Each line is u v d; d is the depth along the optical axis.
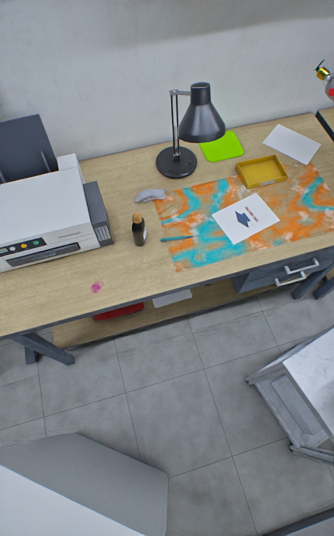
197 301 1.629
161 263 1.050
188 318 1.798
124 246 1.079
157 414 1.590
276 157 1.209
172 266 1.045
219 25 0.930
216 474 1.477
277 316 1.797
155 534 0.713
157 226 1.111
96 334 1.562
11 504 0.709
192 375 1.668
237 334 1.757
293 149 1.259
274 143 1.274
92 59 0.918
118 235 1.098
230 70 1.076
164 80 1.042
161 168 1.200
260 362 1.691
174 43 0.943
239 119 1.287
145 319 1.591
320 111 1.354
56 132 1.103
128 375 1.671
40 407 1.608
